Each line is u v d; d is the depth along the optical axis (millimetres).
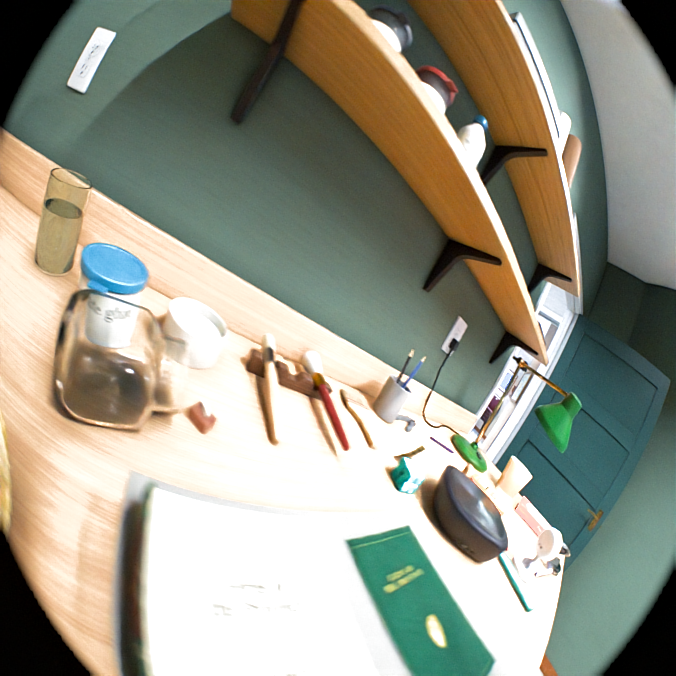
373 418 593
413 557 272
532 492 1437
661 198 645
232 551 124
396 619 181
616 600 489
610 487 952
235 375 374
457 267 713
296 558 148
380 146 472
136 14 176
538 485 1420
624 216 1120
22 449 65
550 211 624
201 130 343
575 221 973
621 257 1419
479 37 337
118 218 306
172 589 80
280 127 399
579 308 1492
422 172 453
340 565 214
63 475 93
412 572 248
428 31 404
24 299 127
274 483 260
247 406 337
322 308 581
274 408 340
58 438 106
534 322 656
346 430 467
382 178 518
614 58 390
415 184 521
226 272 432
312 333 556
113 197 308
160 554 91
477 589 269
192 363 308
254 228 453
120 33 178
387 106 336
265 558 134
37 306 145
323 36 256
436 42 422
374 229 558
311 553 159
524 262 872
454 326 799
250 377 399
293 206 468
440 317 760
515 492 657
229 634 80
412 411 829
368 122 415
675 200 506
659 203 687
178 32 243
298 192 462
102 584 69
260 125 383
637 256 1200
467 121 538
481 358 969
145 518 99
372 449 467
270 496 241
